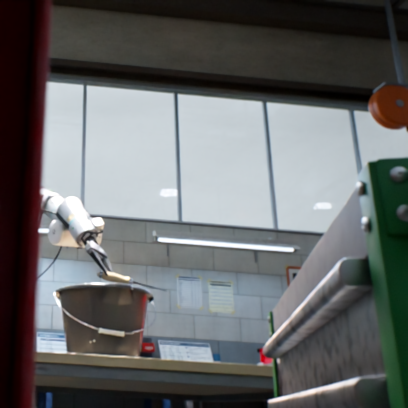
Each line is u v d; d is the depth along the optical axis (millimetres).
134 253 5035
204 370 1653
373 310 457
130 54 5883
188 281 4993
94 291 1882
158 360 1652
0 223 172
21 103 186
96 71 5777
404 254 402
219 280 5022
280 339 795
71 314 1922
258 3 6138
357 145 5751
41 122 148
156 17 6061
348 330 535
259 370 1665
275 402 873
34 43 181
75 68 5760
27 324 131
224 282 5019
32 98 169
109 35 5936
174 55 5925
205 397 3255
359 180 452
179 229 5145
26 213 154
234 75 5729
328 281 493
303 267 720
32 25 196
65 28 5917
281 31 6142
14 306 165
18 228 172
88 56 5831
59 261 4954
